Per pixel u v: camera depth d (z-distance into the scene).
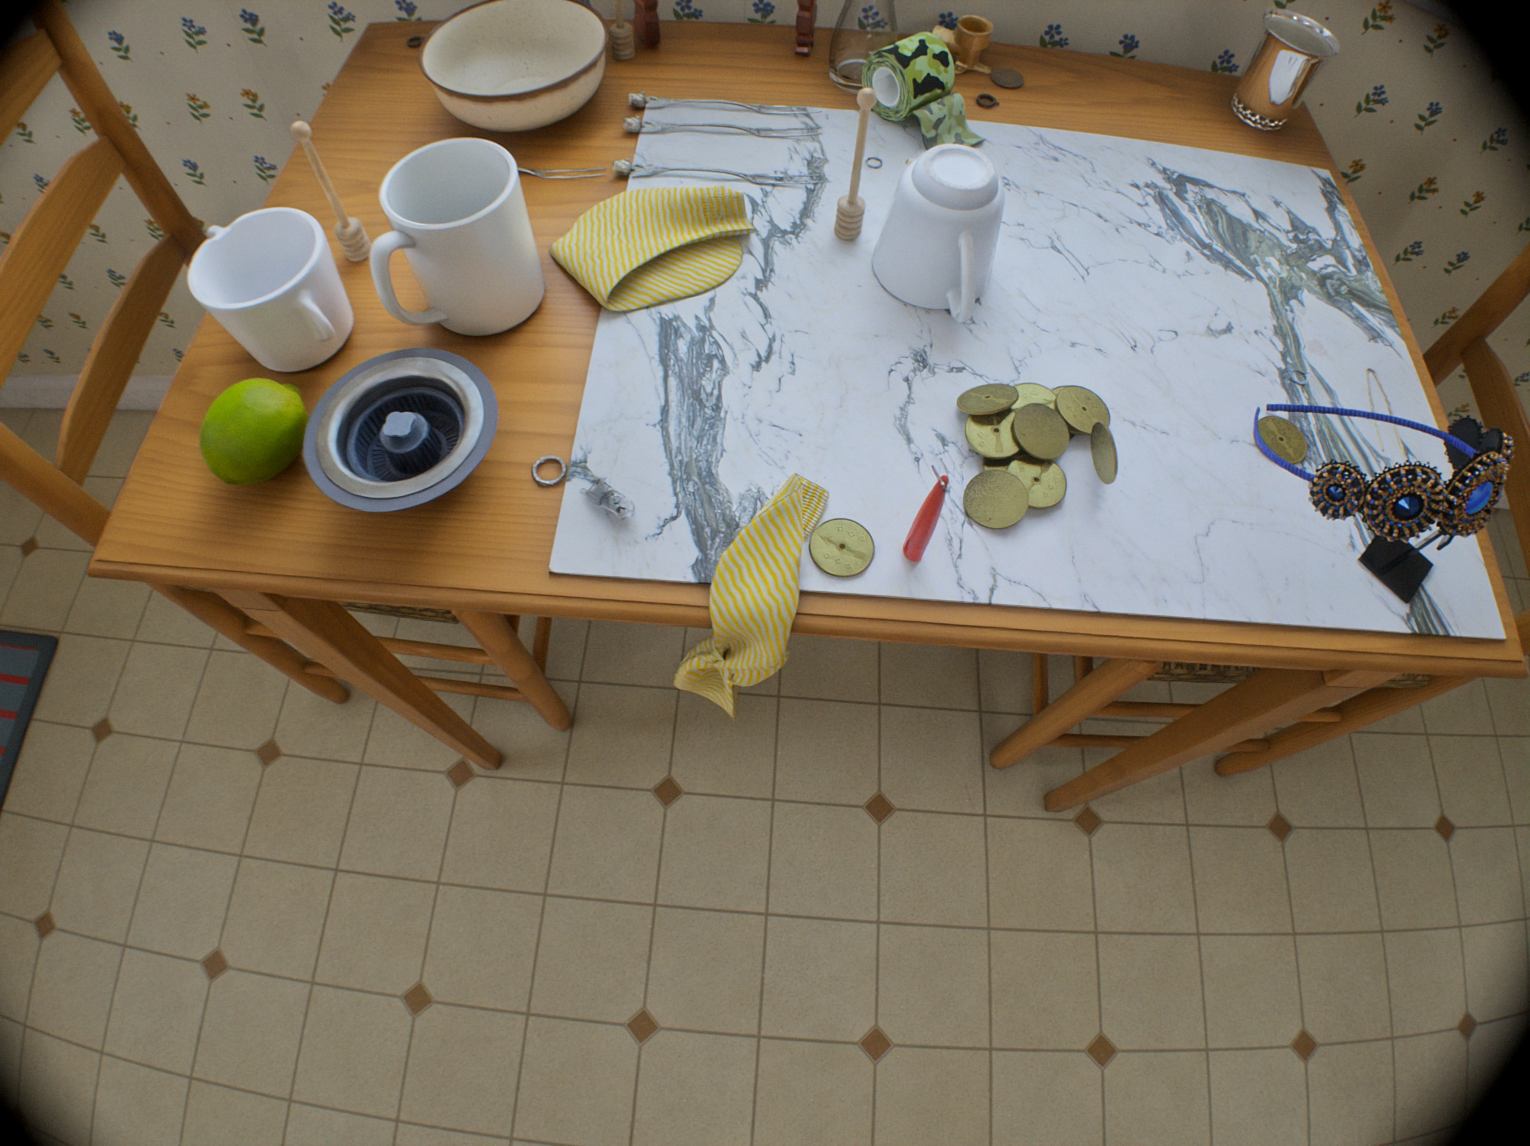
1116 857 1.085
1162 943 1.034
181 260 0.775
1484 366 0.707
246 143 0.890
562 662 1.203
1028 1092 0.957
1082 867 1.079
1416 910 1.041
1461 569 0.453
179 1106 0.924
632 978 1.017
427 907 1.050
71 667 1.187
